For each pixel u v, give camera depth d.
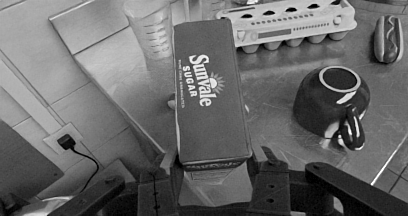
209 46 0.155
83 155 0.810
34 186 0.774
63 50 0.626
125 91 0.524
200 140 0.134
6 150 0.655
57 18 0.557
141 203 0.084
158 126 0.457
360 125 0.352
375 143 0.393
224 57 0.152
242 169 0.388
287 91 0.479
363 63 0.506
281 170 0.110
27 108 0.619
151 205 0.082
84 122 0.783
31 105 0.621
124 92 0.522
